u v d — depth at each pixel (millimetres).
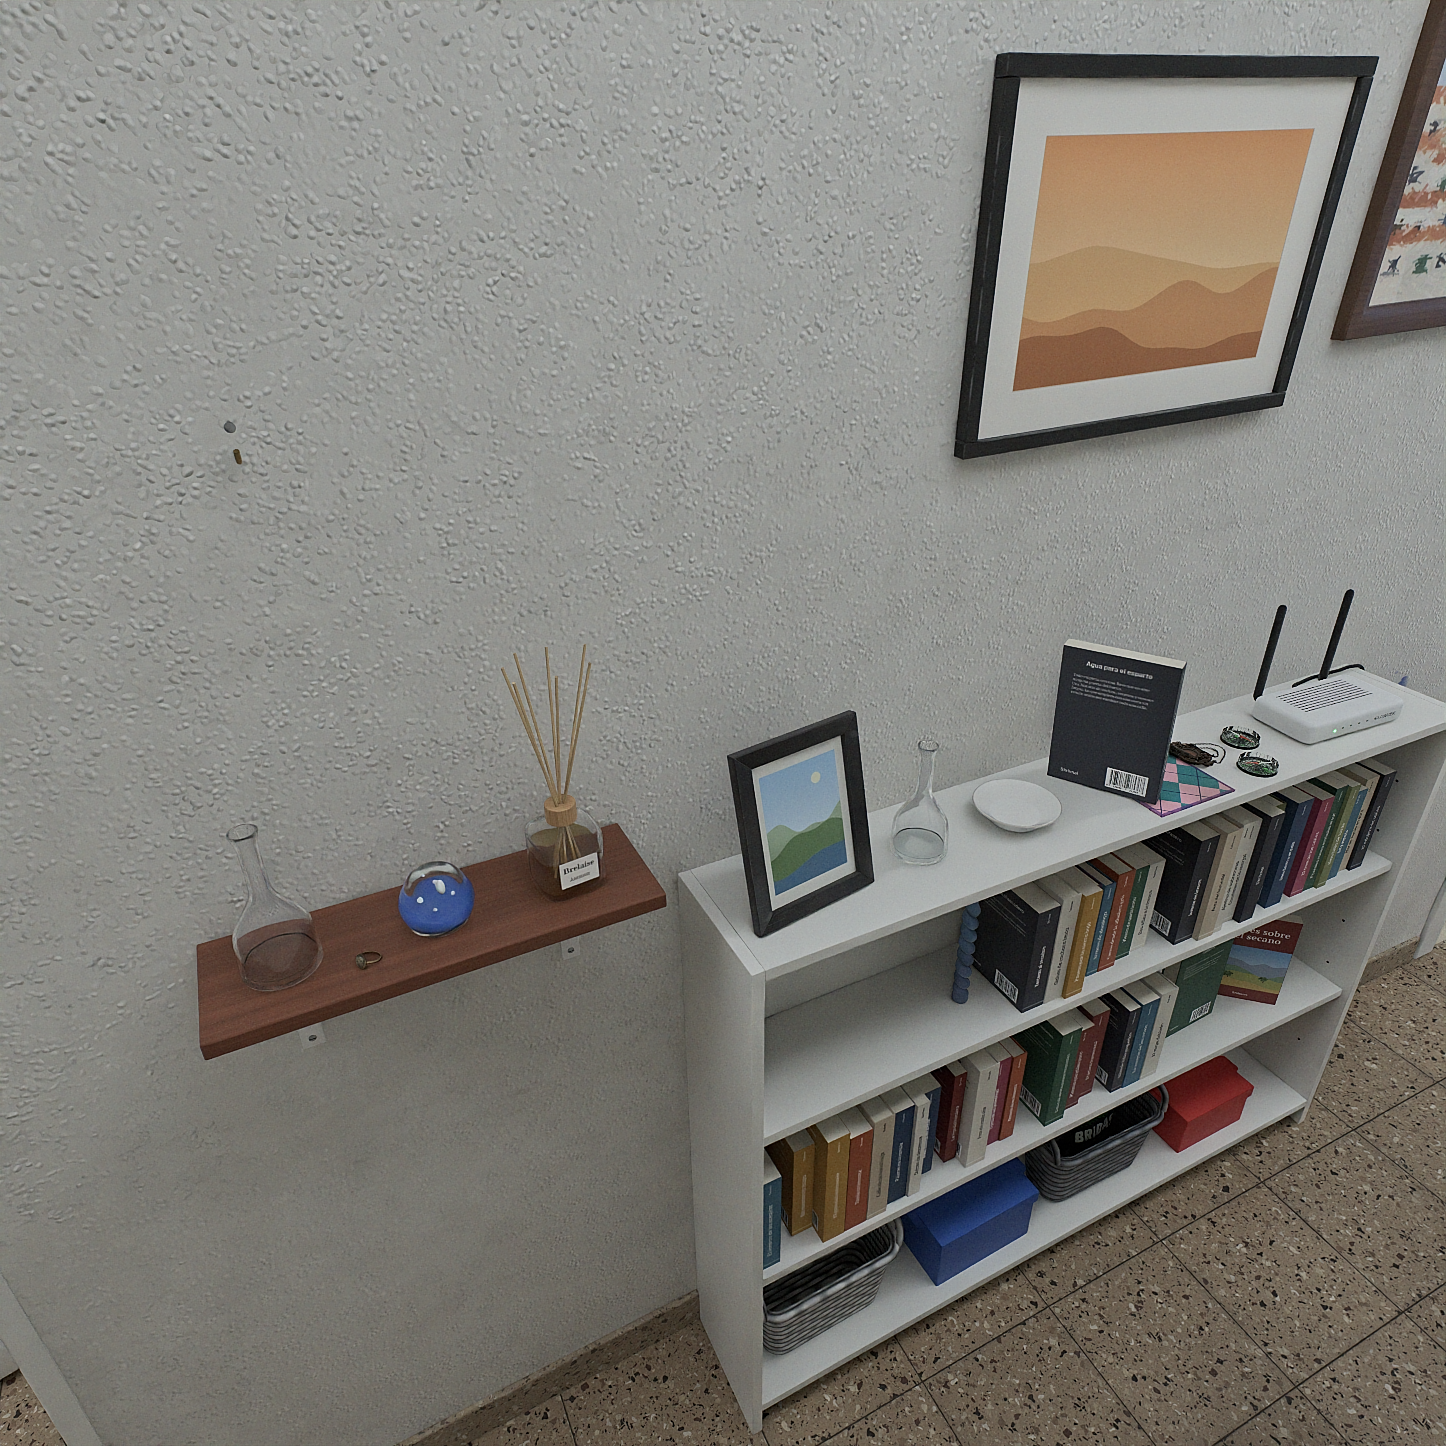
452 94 729
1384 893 1645
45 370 694
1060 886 1293
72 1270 1031
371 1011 1056
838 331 952
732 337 906
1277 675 1553
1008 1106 1456
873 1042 1299
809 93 843
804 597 1073
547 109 761
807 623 1091
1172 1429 1467
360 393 787
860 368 980
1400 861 1608
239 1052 1005
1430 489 1513
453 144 743
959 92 903
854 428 1007
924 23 862
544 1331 1443
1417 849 2064
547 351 838
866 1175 1330
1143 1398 1501
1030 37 911
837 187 889
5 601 744
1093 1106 1543
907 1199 1409
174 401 735
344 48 691
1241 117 1042
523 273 803
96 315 693
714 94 809
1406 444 1436
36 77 631
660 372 890
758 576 1034
